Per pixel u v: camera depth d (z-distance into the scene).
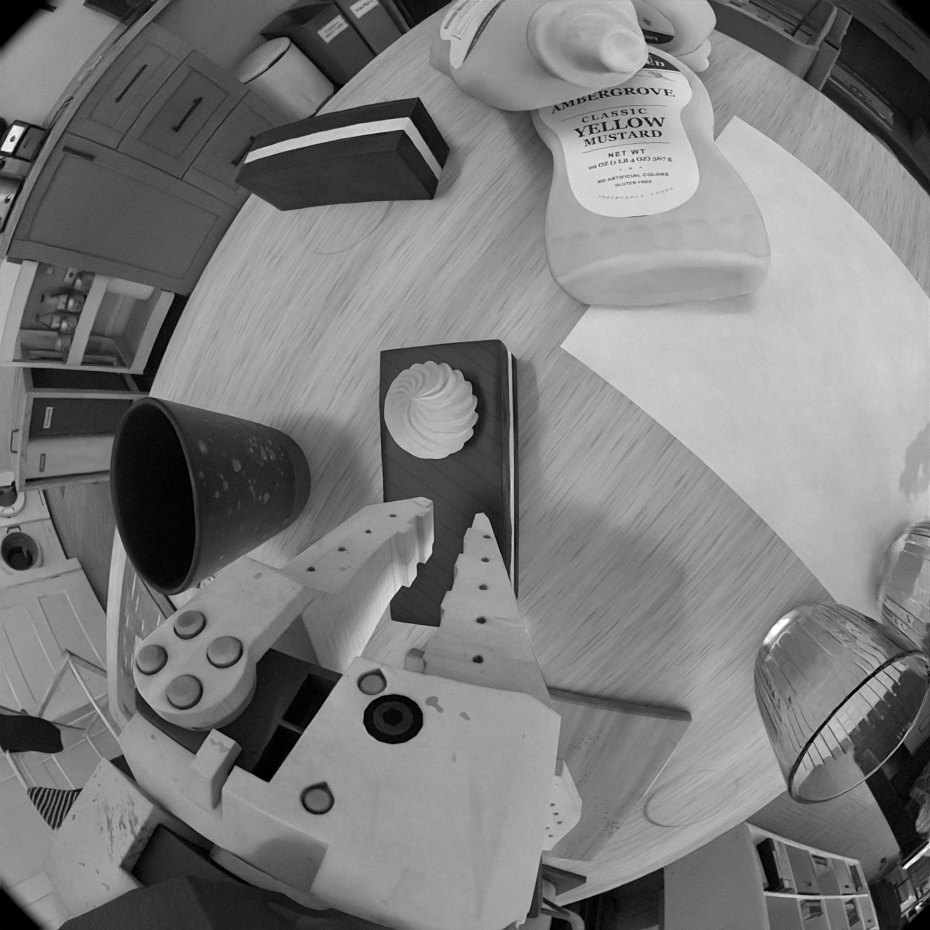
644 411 0.179
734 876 0.577
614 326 0.178
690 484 0.175
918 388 0.125
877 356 0.135
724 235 0.106
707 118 0.107
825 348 0.147
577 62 0.078
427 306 0.203
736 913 0.406
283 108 0.921
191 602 0.057
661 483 0.179
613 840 0.195
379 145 0.148
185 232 0.924
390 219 0.205
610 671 0.191
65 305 0.773
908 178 0.094
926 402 0.123
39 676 0.958
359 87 0.204
